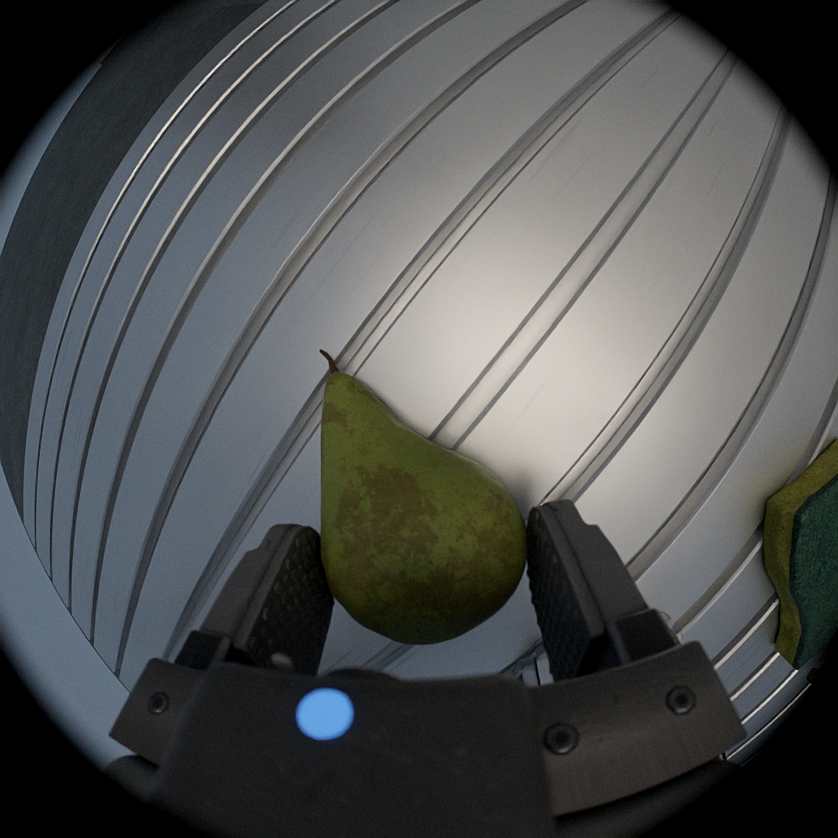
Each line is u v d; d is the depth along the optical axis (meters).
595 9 0.093
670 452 0.111
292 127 0.133
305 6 0.126
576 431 0.118
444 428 0.140
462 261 0.122
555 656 0.068
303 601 0.084
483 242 0.120
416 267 0.132
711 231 0.100
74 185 1.285
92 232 0.171
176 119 0.150
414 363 0.129
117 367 0.165
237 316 0.143
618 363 0.114
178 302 0.151
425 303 0.126
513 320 0.120
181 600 0.167
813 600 0.072
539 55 0.106
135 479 0.167
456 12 0.115
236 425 0.146
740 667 0.103
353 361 0.146
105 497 0.178
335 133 0.129
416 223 0.125
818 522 0.074
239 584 0.069
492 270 0.121
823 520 0.073
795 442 0.096
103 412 0.171
